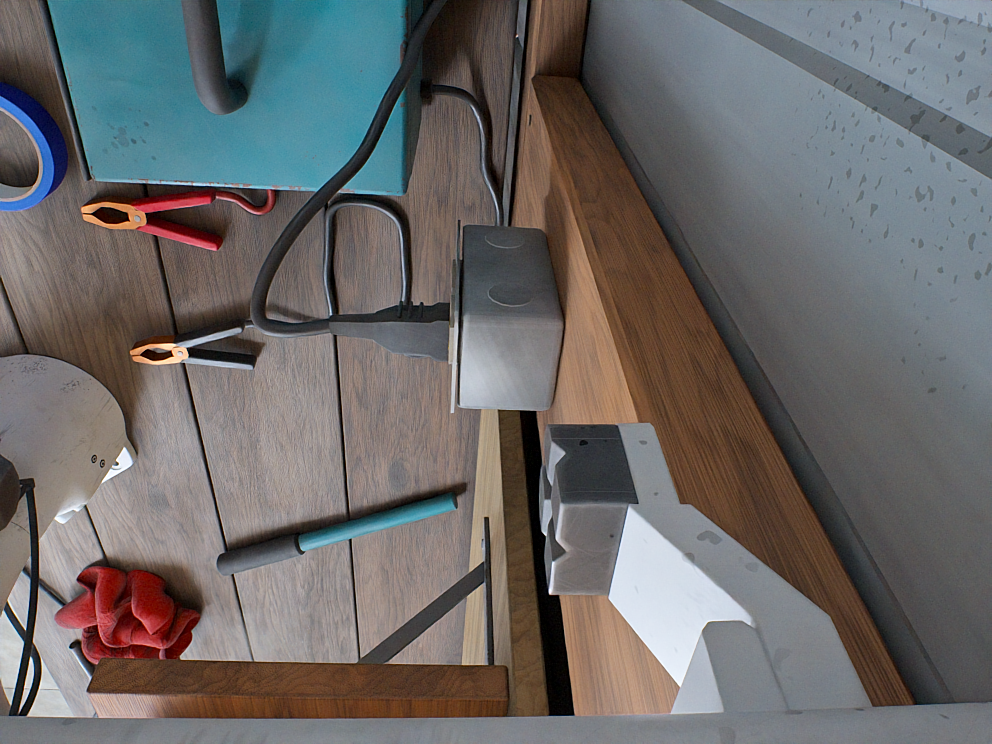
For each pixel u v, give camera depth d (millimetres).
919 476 131
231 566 808
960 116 126
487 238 370
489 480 541
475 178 578
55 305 632
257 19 355
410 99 405
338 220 595
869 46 156
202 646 945
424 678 336
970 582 116
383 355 677
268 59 366
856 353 153
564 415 308
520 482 430
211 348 665
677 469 170
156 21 353
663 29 309
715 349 216
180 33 357
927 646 126
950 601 121
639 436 93
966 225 121
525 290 326
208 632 927
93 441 667
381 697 327
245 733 51
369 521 787
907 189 137
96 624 866
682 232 274
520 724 52
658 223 302
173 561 841
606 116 435
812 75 176
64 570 845
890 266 142
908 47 142
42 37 502
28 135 519
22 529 566
